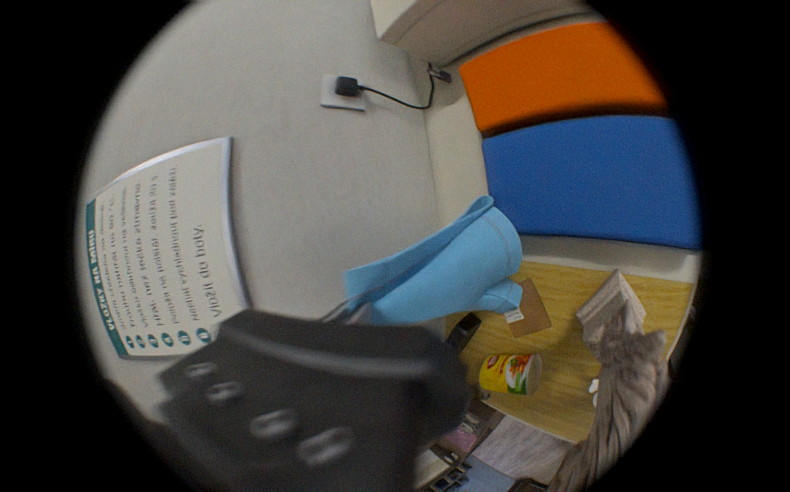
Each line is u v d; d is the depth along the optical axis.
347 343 0.051
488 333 0.311
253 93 0.167
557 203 0.139
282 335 0.052
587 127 0.078
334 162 0.264
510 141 0.169
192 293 0.146
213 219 0.163
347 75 0.248
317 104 0.232
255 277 0.214
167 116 0.077
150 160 0.075
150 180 0.084
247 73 0.146
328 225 0.270
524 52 0.089
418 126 0.351
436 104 0.312
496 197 0.208
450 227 0.162
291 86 0.200
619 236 0.076
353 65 0.249
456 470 1.334
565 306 0.176
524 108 0.135
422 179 0.365
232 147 0.172
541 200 0.156
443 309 0.162
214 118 0.141
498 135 0.200
